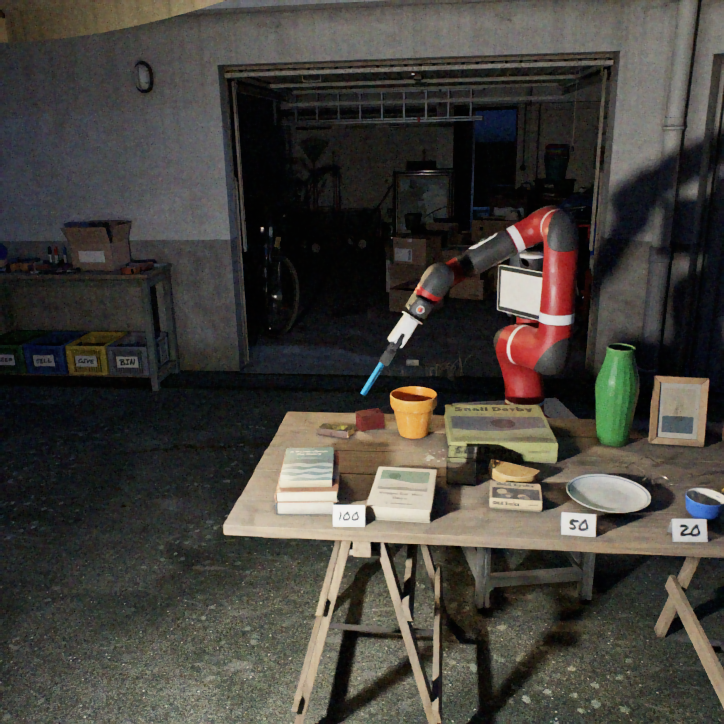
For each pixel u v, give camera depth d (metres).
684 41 3.935
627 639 2.392
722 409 4.335
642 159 4.362
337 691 2.198
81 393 4.868
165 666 2.319
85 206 5.006
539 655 2.329
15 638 2.466
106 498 3.425
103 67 4.701
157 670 2.303
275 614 2.561
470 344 5.785
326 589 1.837
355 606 2.595
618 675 2.234
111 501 3.395
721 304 4.410
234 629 2.488
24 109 4.850
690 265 4.350
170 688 2.225
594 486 1.843
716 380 4.539
